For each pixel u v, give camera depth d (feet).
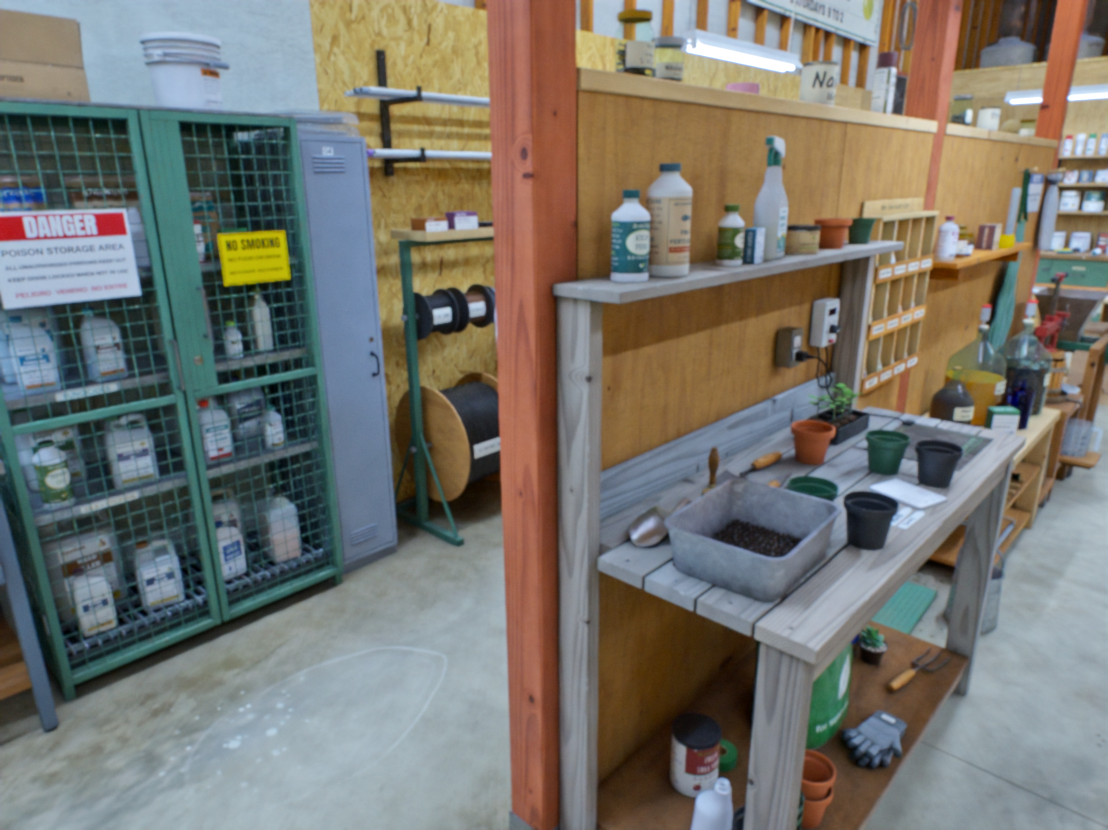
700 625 7.176
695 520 4.981
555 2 4.224
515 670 5.656
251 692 8.167
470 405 11.612
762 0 17.982
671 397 5.969
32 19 6.916
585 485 4.910
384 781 6.937
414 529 11.978
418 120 11.666
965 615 7.801
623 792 6.164
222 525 9.349
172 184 7.692
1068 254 24.132
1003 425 9.980
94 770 7.096
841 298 7.936
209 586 8.883
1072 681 8.234
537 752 5.704
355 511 10.487
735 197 6.061
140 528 9.828
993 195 11.549
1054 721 7.630
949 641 7.981
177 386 8.138
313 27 10.156
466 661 8.665
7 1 7.752
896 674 7.603
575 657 5.387
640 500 5.790
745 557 4.340
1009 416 9.937
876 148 7.921
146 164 7.523
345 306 9.707
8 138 7.988
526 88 4.267
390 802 6.701
